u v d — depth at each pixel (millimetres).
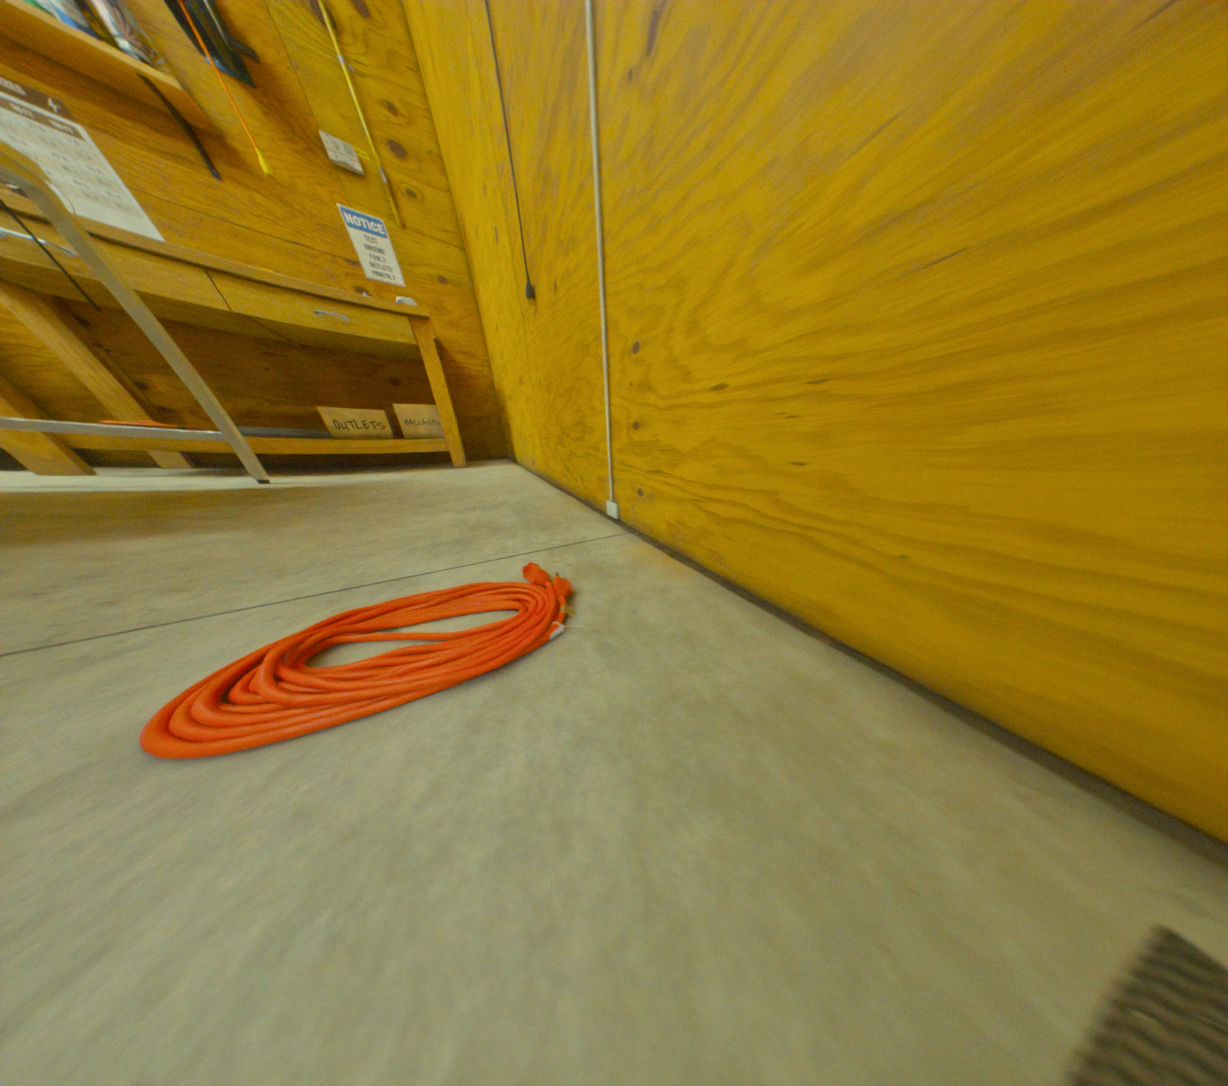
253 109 1906
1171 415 171
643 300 482
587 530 694
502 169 1034
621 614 373
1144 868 186
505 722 243
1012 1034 143
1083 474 186
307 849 190
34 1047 162
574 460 969
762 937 150
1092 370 181
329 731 253
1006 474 202
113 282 1293
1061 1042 144
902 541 245
